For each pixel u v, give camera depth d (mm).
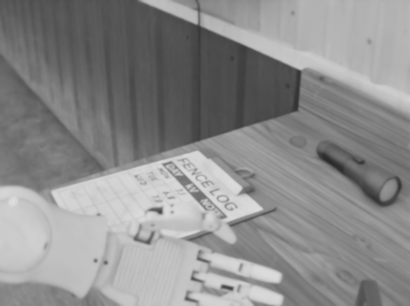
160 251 478
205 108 1635
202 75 1595
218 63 1503
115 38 2076
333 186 910
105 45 2152
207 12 1466
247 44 1327
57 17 2647
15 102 3296
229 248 768
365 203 865
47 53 2955
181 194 879
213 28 1434
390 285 695
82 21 2292
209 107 1611
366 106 1000
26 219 401
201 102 1646
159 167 953
